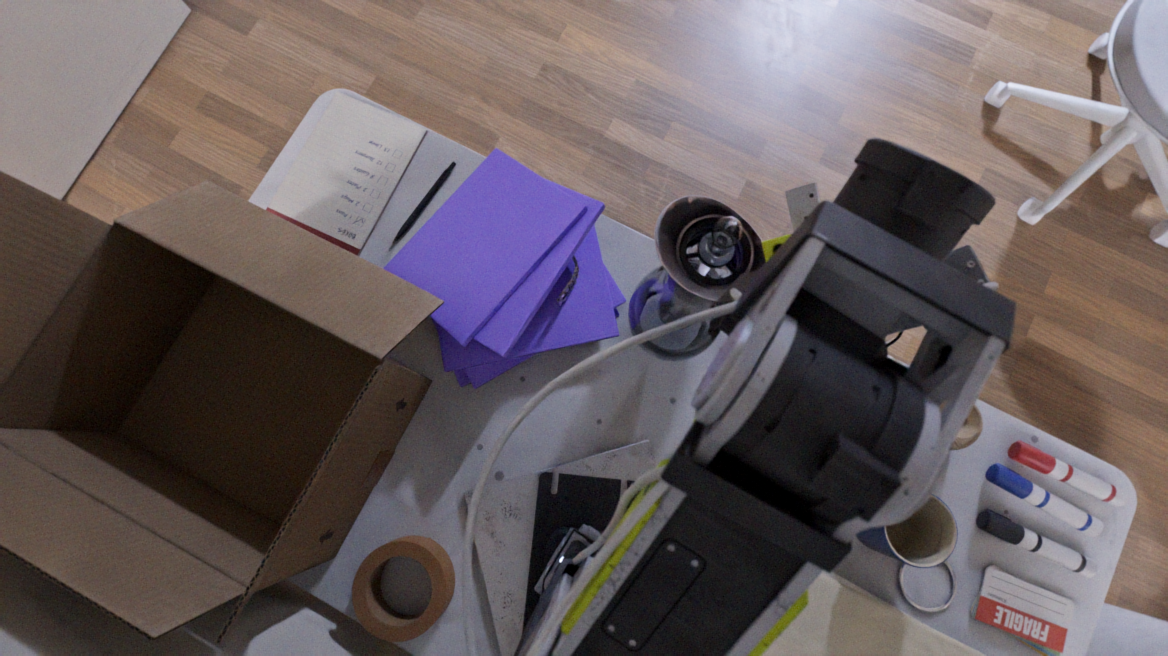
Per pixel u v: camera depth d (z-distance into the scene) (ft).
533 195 2.583
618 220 5.348
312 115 2.914
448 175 2.824
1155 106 4.028
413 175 2.845
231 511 2.419
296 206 2.796
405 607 2.474
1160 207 5.288
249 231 2.298
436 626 2.458
